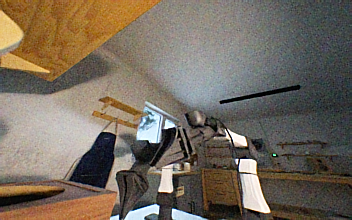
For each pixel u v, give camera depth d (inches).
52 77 19.87
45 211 4.07
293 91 82.06
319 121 104.55
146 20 44.39
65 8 10.68
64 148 34.76
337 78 68.78
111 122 47.37
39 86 34.17
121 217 11.22
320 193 83.12
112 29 12.23
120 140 50.65
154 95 82.65
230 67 64.12
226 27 45.60
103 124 46.54
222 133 15.71
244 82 75.19
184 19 43.61
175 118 99.39
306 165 93.68
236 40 50.18
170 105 98.20
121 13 10.88
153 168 61.78
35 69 17.16
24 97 31.10
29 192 6.93
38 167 29.60
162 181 23.80
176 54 57.76
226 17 42.51
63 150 34.45
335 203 78.08
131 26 46.57
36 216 3.89
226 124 143.84
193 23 44.74
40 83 34.55
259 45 51.86
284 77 69.66
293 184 91.42
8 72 30.06
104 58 56.25
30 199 7.49
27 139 29.45
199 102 101.76
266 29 45.72
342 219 63.93
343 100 90.25
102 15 11.08
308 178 75.15
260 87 79.31
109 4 10.28
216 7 39.93
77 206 4.78
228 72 67.63
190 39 50.53
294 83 74.26
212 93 88.16
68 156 34.98
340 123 97.61
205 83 77.59
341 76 67.19
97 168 38.86
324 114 105.55
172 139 11.13
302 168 93.82
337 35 46.78
